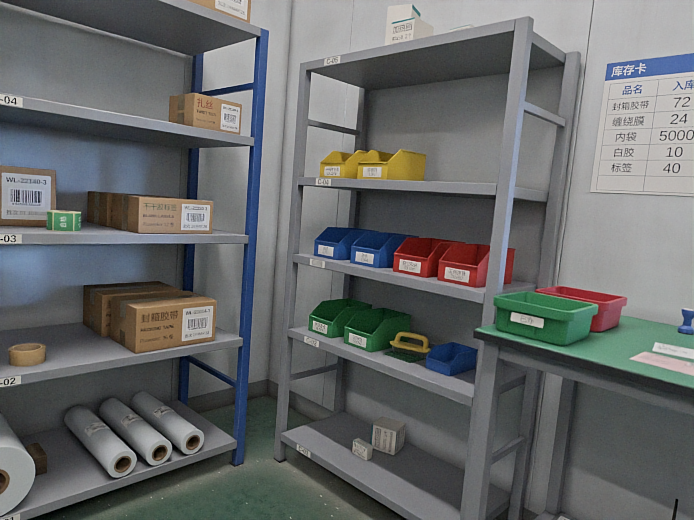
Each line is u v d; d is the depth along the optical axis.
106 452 1.849
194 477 2.097
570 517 1.722
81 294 2.198
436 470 2.038
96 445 1.905
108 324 2.010
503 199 1.475
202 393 2.704
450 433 2.120
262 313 2.918
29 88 1.958
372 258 1.924
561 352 1.115
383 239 2.132
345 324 2.144
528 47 1.429
